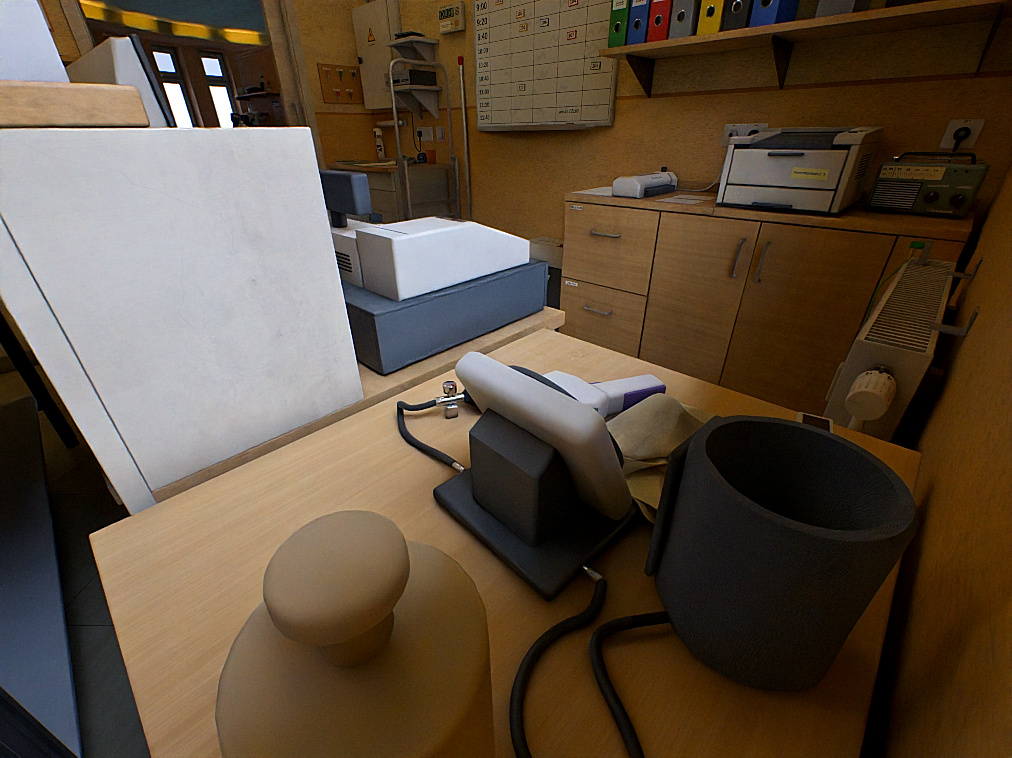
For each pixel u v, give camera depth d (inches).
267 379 18.98
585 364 26.11
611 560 14.20
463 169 116.24
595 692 10.87
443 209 123.63
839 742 9.92
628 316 78.16
